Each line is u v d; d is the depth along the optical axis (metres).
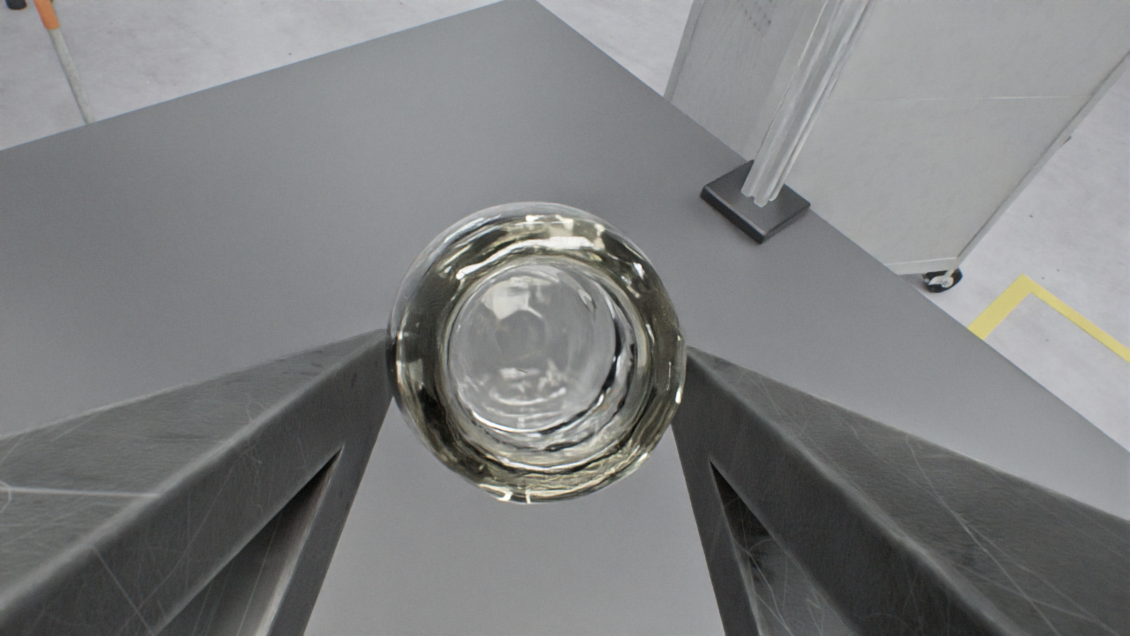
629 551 0.378
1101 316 1.697
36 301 0.407
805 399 0.074
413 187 0.511
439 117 0.561
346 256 0.463
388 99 0.564
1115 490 0.455
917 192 1.335
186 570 0.051
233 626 0.066
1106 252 1.849
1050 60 1.150
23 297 0.407
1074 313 1.686
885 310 0.517
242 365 0.404
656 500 0.398
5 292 0.407
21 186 0.453
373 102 0.559
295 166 0.504
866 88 1.096
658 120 0.607
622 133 0.588
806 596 0.072
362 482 0.376
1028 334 1.618
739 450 0.074
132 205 0.459
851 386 0.470
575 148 0.567
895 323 0.511
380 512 0.368
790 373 0.468
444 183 0.519
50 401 0.373
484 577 0.357
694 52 1.300
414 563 0.356
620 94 0.620
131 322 0.409
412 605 0.344
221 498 0.054
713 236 0.533
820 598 0.072
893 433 0.065
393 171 0.517
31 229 0.435
